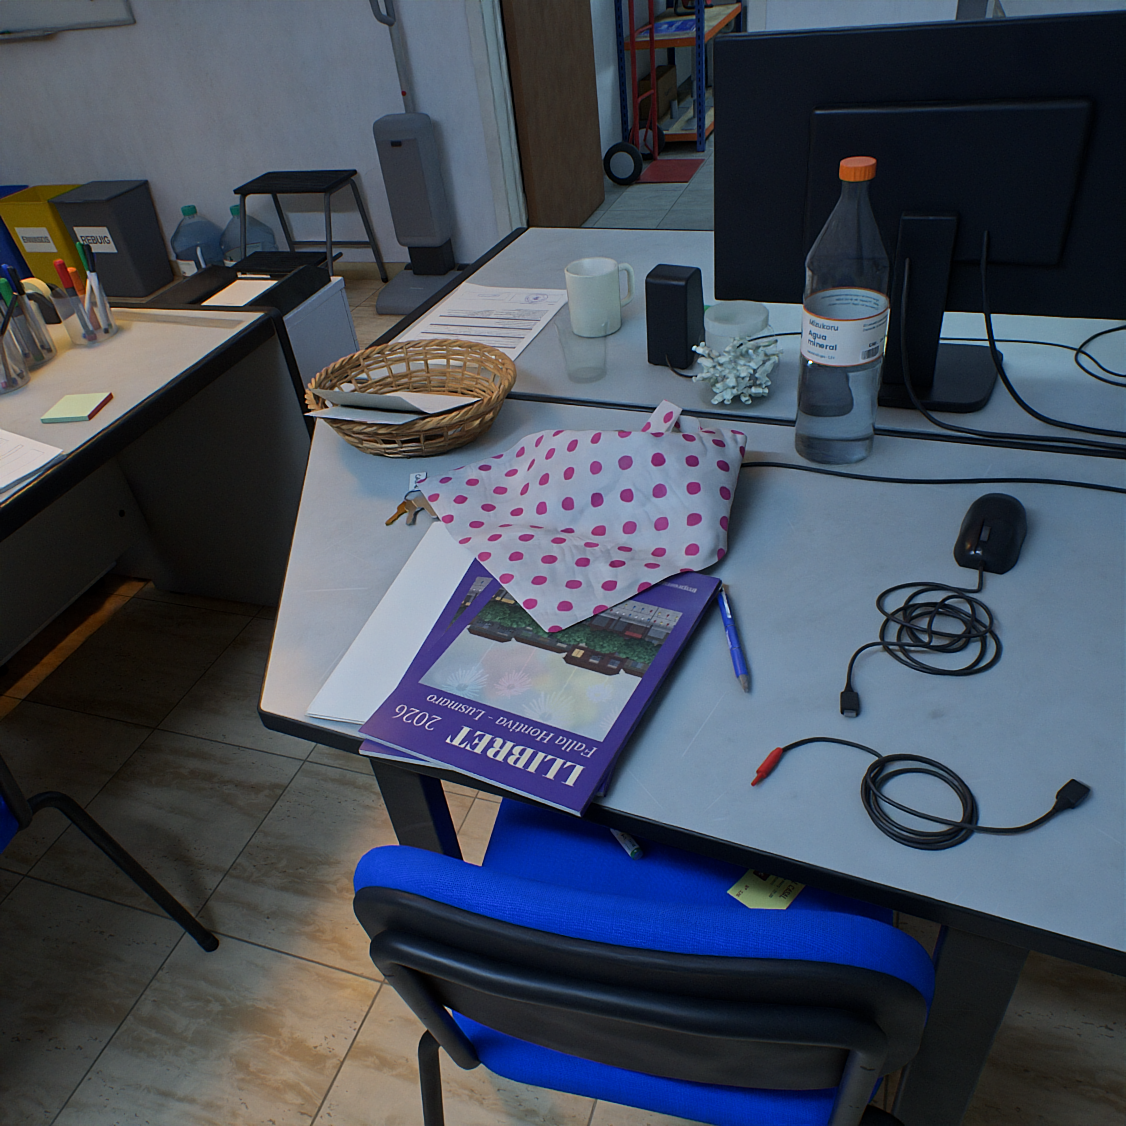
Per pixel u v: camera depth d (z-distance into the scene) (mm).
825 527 949
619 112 4940
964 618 810
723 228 1143
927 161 996
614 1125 1203
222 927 1501
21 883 1615
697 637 838
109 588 2304
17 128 4035
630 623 838
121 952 1485
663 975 564
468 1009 767
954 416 1094
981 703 740
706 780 709
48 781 1802
